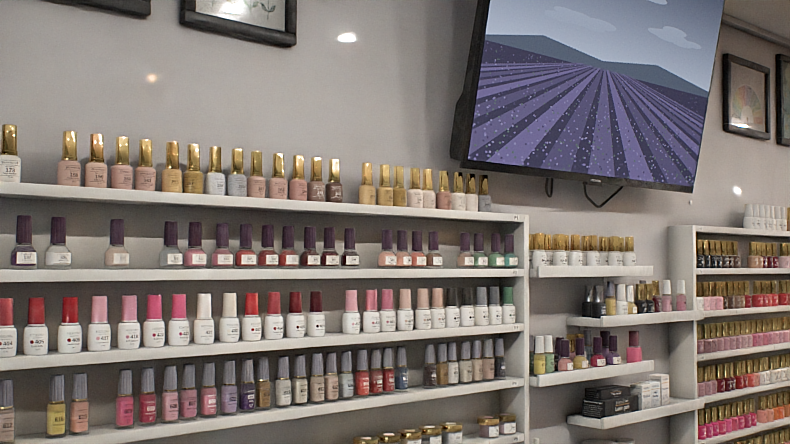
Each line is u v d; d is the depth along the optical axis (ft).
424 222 5.833
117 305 4.375
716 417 8.029
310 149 5.229
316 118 5.266
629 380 7.434
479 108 5.694
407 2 5.803
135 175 4.314
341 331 5.332
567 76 6.238
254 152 4.757
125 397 4.390
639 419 6.900
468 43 6.194
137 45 4.501
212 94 4.789
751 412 8.514
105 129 4.373
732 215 8.744
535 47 5.960
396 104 5.710
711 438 7.881
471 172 6.177
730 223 8.712
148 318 4.328
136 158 4.480
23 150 4.100
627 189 7.495
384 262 5.334
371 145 5.554
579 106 6.386
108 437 4.084
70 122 4.254
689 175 7.559
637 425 7.496
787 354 9.064
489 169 5.857
